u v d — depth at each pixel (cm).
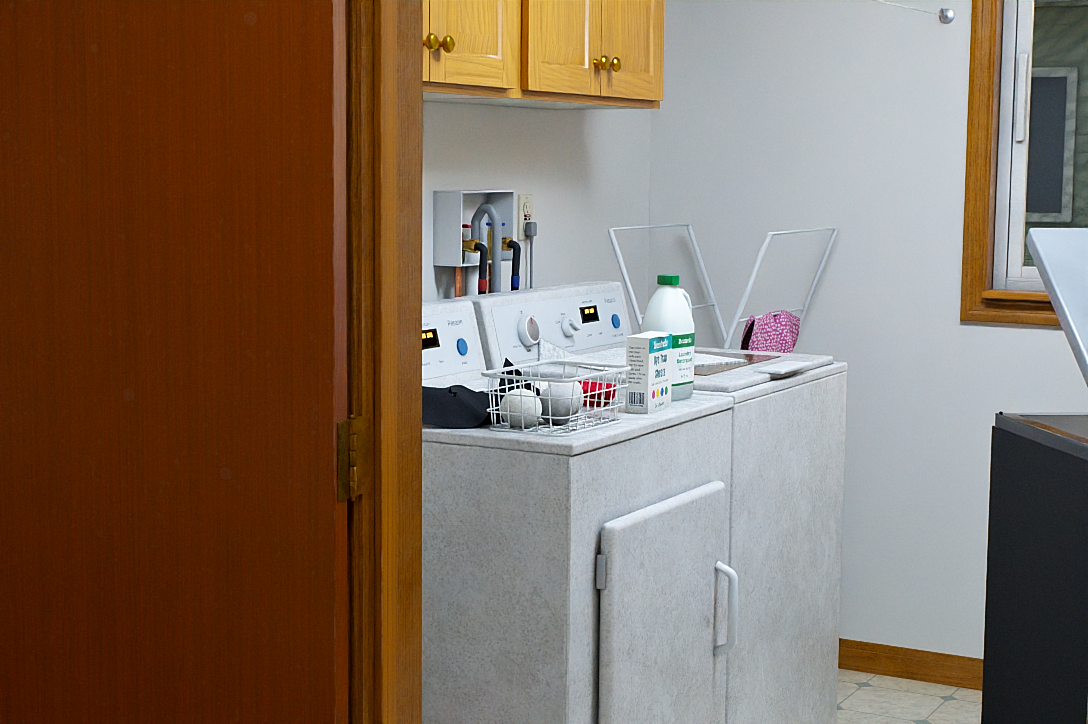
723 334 480.3
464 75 344.3
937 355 457.0
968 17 444.7
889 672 470.8
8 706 203.2
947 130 450.1
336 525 188.7
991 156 445.3
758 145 475.7
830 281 469.4
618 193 476.1
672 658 320.1
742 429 354.3
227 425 190.8
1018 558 353.6
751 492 360.9
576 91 385.6
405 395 200.7
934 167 452.6
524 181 430.4
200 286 190.0
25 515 199.7
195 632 194.8
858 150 462.1
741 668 362.3
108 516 196.5
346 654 192.9
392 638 199.5
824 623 406.3
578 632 293.5
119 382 194.2
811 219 470.4
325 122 183.6
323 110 183.5
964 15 445.1
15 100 194.3
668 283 338.8
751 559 363.3
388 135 192.3
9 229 196.3
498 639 297.1
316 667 190.8
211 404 191.2
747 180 478.3
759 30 472.4
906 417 462.8
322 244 185.2
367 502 195.3
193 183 188.9
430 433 299.8
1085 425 348.7
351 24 188.0
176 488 193.6
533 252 436.7
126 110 190.4
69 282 194.7
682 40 483.7
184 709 196.3
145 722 198.0
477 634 299.1
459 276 397.8
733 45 476.5
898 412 463.7
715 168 482.6
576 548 290.9
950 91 448.7
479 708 300.4
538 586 292.2
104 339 194.2
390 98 192.1
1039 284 448.1
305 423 188.0
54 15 191.7
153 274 191.5
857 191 463.4
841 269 467.6
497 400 304.4
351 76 188.7
